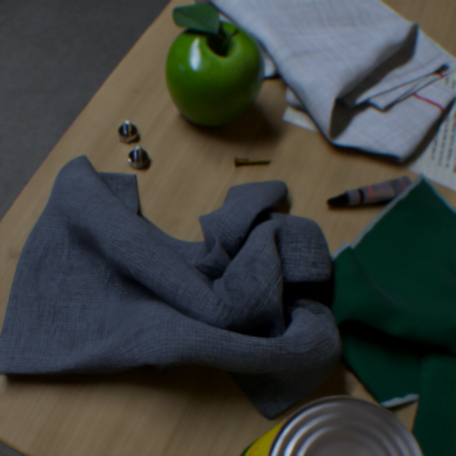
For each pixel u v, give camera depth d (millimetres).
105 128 394
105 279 347
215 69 327
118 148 387
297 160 377
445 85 394
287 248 297
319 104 358
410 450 211
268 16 382
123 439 319
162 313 290
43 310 343
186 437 318
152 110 398
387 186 352
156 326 282
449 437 300
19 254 362
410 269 342
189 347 271
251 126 389
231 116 363
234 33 304
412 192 352
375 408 218
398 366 322
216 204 368
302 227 292
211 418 321
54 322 339
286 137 385
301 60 364
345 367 326
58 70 1599
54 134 1512
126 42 1628
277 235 295
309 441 215
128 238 302
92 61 1605
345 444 214
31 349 327
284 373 280
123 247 303
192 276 292
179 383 328
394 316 302
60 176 356
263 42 378
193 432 318
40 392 331
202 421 320
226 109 351
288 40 372
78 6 1705
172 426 320
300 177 372
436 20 430
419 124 368
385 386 313
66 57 1618
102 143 390
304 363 273
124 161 383
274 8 386
